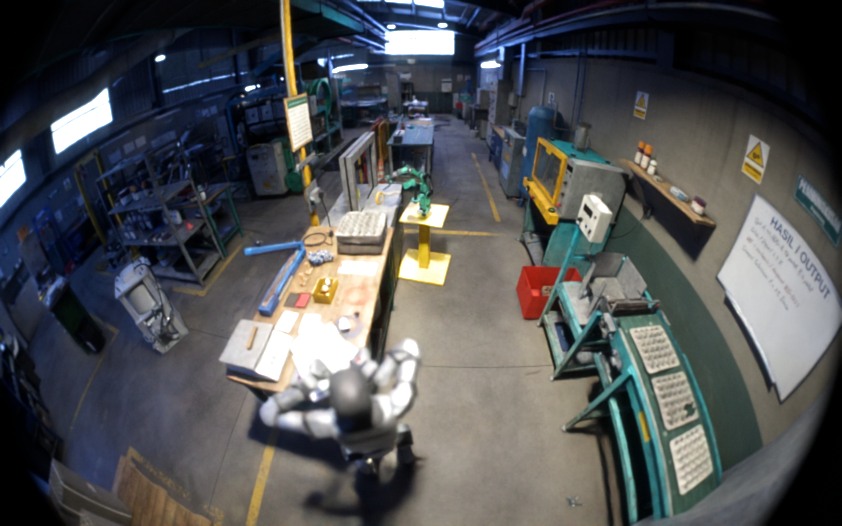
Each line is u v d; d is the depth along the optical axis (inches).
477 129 305.45
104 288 101.61
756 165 20.54
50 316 68.61
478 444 60.81
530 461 55.14
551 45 132.16
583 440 56.83
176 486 39.00
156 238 94.55
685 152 45.04
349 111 346.91
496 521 43.35
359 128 355.32
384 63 395.61
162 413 56.72
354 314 53.82
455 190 179.40
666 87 45.31
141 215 100.47
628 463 32.70
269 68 136.61
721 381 29.48
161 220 110.18
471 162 226.93
